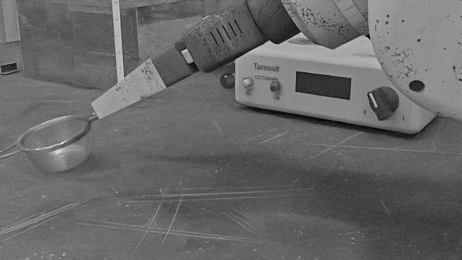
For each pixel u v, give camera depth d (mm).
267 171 560
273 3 418
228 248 424
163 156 600
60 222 463
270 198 503
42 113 747
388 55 234
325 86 674
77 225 458
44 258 412
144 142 641
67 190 521
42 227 456
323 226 455
